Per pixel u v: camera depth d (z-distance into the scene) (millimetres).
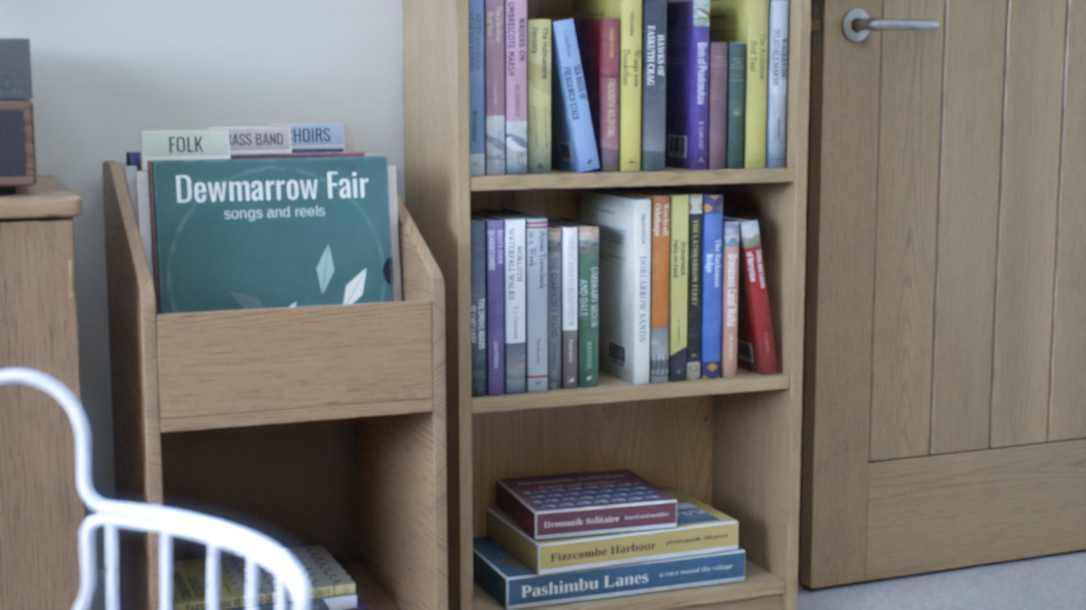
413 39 2406
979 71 2677
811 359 2642
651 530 2458
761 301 2463
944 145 2670
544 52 2295
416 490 2215
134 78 2350
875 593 2688
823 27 2553
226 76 2396
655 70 2355
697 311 2433
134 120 2358
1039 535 2861
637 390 2390
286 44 2421
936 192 2677
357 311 2062
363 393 2080
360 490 2519
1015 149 2728
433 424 2122
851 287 2636
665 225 2393
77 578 1967
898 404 2705
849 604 2632
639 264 2383
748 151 2435
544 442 2632
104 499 2418
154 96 2363
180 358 1990
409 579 2274
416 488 2215
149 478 1996
